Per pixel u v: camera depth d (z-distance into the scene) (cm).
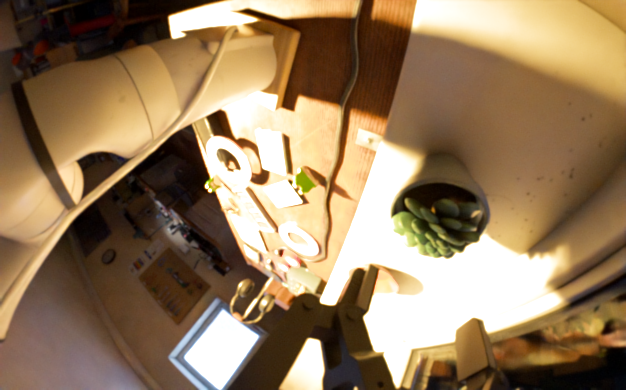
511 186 13.4
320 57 21.3
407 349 33.7
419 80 13.2
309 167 34.0
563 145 8.9
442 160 14.2
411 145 16.9
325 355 7.1
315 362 76.1
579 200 9.5
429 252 12.6
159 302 181.2
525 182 12.4
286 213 47.3
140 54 10.8
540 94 8.4
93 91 8.2
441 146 15.4
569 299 8.5
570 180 9.5
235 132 38.1
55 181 7.0
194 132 215.0
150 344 147.2
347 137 26.7
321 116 26.6
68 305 106.3
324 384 6.3
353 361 5.3
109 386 74.7
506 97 10.2
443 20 9.6
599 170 7.3
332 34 18.8
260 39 19.0
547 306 10.4
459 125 13.5
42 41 78.6
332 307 8.0
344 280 41.3
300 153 33.0
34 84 5.5
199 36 14.7
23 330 41.2
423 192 14.6
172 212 216.6
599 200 7.5
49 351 50.7
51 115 6.2
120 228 244.7
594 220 7.7
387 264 29.9
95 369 77.3
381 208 23.5
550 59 6.8
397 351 34.7
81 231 221.3
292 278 63.4
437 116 14.1
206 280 212.8
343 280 41.6
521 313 13.2
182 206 290.0
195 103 15.0
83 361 72.9
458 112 13.0
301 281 61.6
